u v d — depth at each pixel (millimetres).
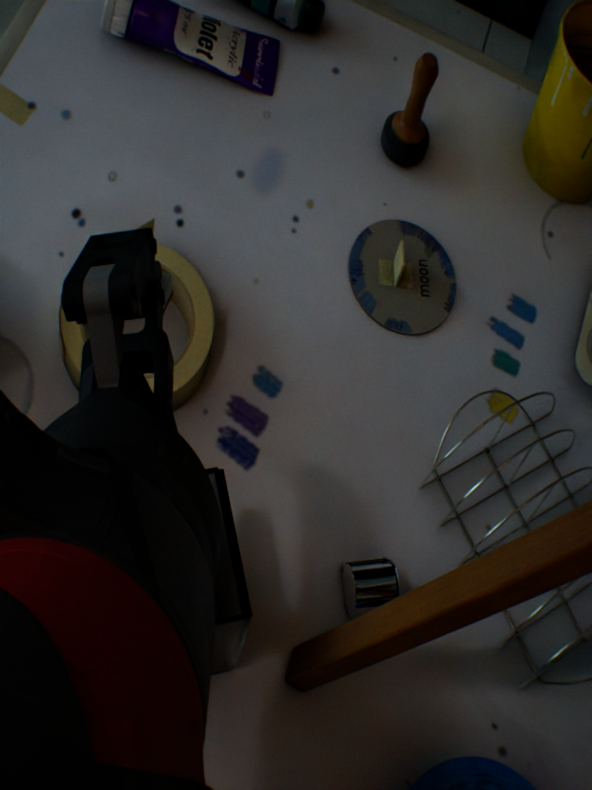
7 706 188
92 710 205
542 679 674
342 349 750
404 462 722
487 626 683
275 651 651
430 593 523
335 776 625
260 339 742
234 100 828
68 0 843
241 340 739
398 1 1996
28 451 285
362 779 627
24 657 201
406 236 800
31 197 757
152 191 778
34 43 818
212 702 631
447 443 734
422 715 651
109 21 809
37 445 290
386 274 782
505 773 604
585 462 748
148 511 289
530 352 779
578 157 804
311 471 707
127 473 300
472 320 781
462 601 493
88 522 264
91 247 392
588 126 778
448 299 782
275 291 760
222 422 710
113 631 231
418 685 658
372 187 816
